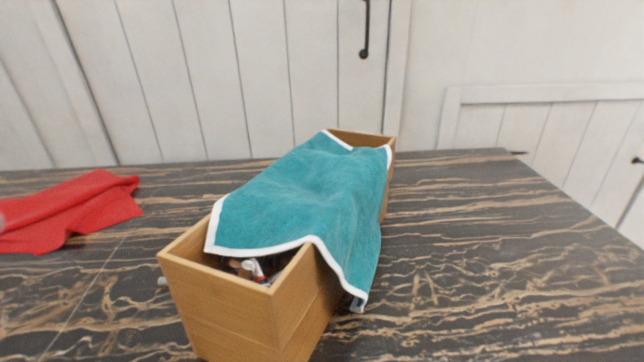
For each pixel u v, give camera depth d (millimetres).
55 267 524
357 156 469
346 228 380
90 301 465
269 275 388
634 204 1180
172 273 316
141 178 778
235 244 360
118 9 761
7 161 926
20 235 589
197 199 696
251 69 853
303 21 805
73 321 436
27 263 532
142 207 671
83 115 864
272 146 968
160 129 914
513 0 816
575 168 1095
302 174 466
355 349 400
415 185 742
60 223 621
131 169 819
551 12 837
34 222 619
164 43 805
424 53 864
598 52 899
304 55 846
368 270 425
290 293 302
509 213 646
